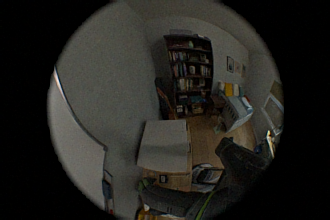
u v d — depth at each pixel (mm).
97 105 183
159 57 1080
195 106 1826
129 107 479
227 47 415
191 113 1739
